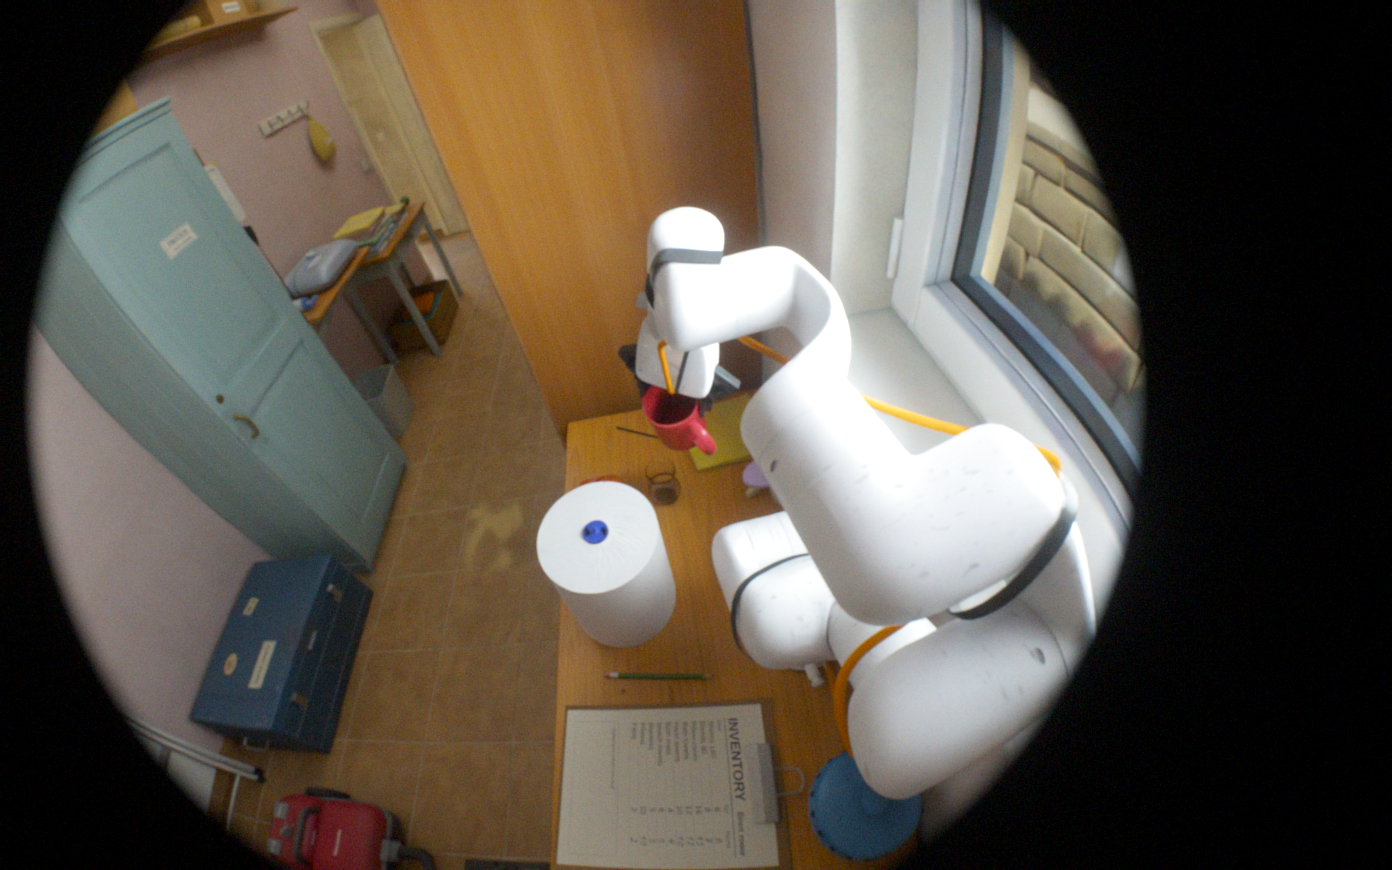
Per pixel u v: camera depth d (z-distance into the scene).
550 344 1.131
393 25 0.704
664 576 0.748
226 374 1.559
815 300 0.394
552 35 0.721
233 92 2.267
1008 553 0.226
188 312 1.436
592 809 0.632
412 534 2.268
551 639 1.744
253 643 1.641
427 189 4.741
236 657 1.610
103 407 1.481
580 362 1.166
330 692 1.687
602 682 0.765
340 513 1.999
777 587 0.448
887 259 0.618
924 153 0.461
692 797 0.614
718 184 0.881
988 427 0.261
